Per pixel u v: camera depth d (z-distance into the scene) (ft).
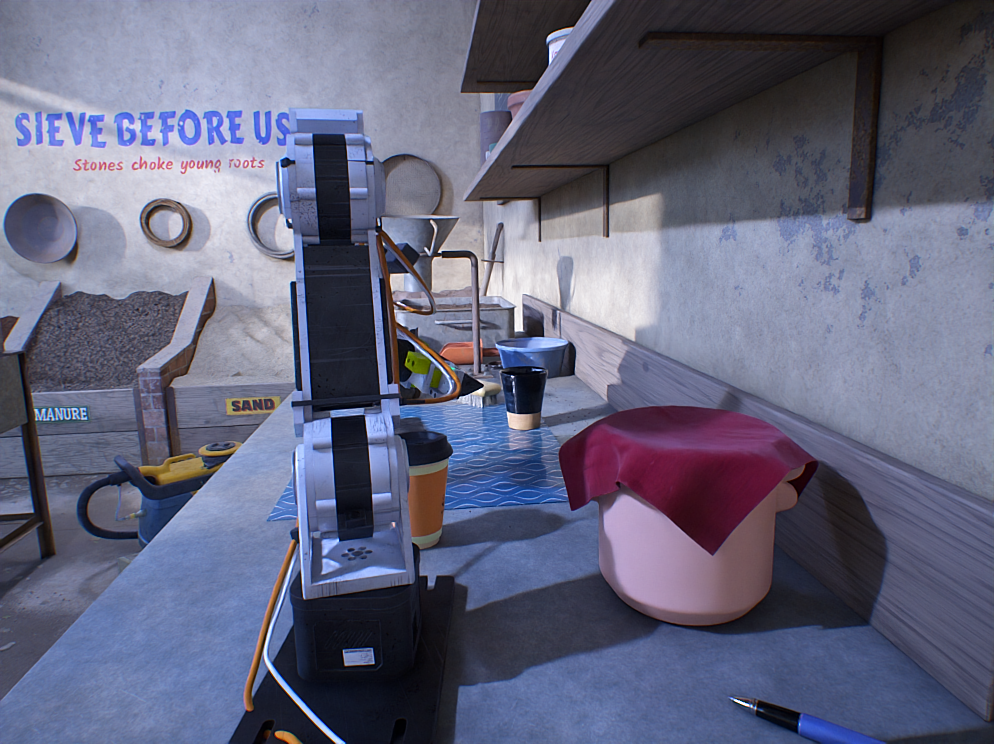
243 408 10.888
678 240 3.143
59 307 12.671
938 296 1.545
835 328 1.949
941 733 1.329
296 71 12.871
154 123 12.744
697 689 1.472
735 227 2.556
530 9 4.622
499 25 4.942
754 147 2.381
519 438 3.447
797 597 1.843
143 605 1.880
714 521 1.582
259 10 12.609
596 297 4.732
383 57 13.006
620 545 1.739
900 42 1.630
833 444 1.824
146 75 12.582
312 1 12.687
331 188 1.561
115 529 8.601
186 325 12.263
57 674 1.571
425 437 2.288
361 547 1.600
